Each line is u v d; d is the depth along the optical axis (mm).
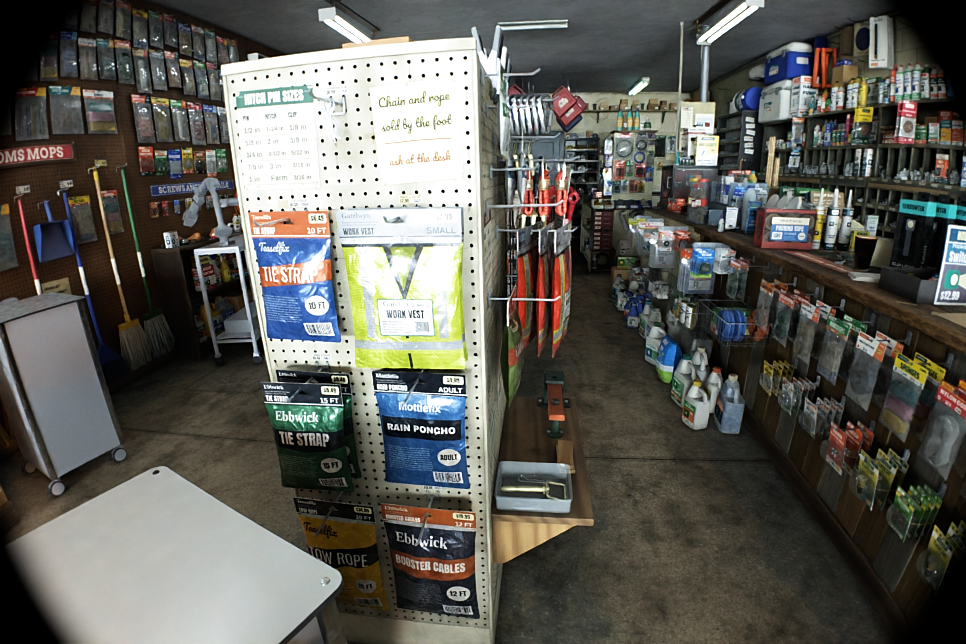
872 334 1443
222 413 2701
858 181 3508
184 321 3452
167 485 675
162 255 3287
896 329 1321
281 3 3501
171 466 2172
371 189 869
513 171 1113
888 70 3375
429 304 819
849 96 3594
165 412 2711
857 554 1421
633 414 2588
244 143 864
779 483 1944
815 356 1671
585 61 6037
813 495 1738
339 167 891
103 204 2836
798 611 1324
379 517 1133
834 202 2072
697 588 1457
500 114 844
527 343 1271
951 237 1180
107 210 2843
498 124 854
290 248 860
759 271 2098
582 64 6216
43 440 1829
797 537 1630
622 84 7667
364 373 1002
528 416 1609
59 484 1899
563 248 1189
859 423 1459
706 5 3741
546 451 1404
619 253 6204
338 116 830
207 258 3702
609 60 5963
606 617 1378
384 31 4505
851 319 1465
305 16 3873
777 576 1468
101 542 549
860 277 1537
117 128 2890
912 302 1274
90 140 2678
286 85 820
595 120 8647
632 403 2711
